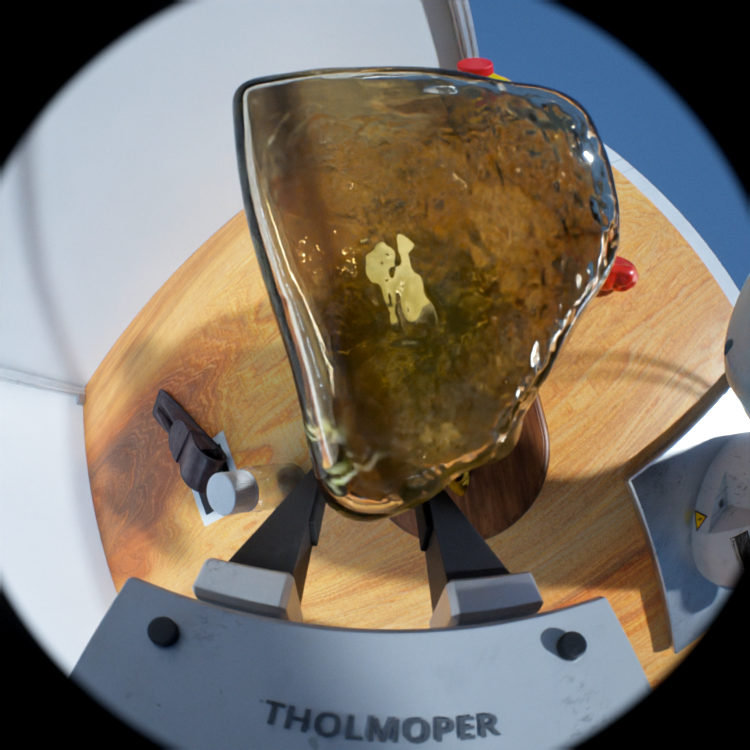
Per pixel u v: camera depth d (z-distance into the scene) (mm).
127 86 139
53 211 194
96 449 406
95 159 185
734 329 54
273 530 76
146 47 113
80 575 288
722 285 141
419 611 189
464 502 172
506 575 59
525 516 181
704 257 151
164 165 247
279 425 265
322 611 215
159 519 306
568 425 183
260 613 50
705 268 148
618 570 143
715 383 136
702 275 150
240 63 181
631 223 184
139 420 355
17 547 204
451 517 85
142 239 314
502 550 181
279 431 264
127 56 109
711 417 127
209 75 179
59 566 260
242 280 324
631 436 163
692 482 125
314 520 85
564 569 160
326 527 230
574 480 174
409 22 184
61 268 260
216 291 339
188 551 280
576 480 173
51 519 293
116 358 422
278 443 262
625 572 140
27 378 338
